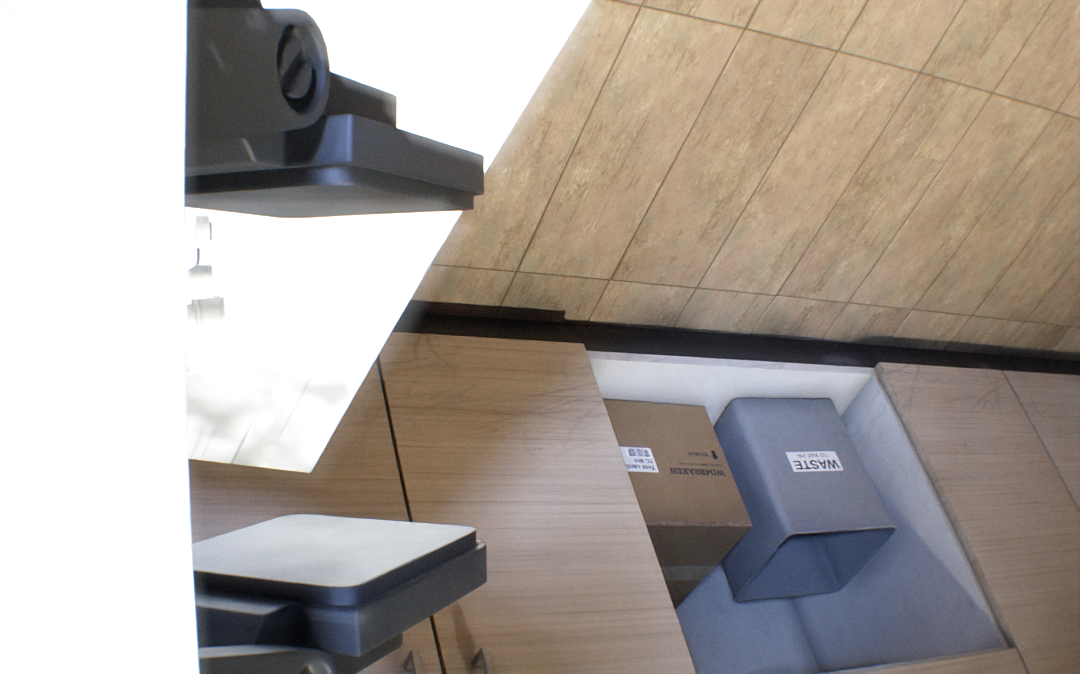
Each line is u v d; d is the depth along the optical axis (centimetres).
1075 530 202.7
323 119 11.7
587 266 189.2
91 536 6.9
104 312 7.1
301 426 65.3
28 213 6.3
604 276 192.0
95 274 7.0
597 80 160.0
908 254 207.0
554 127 164.9
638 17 153.1
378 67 48.1
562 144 167.7
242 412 63.1
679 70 162.0
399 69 48.4
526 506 162.2
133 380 7.5
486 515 158.7
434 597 13.7
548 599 152.7
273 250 54.6
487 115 51.6
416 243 56.6
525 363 181.3
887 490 208.8
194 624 8.4
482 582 15.1
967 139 186.8
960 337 232.8
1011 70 176.3
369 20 46.1
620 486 170.9
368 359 62.3
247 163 11.4
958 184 195.2
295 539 14.5
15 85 6.1
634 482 188.4
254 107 10.3
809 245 198.5
